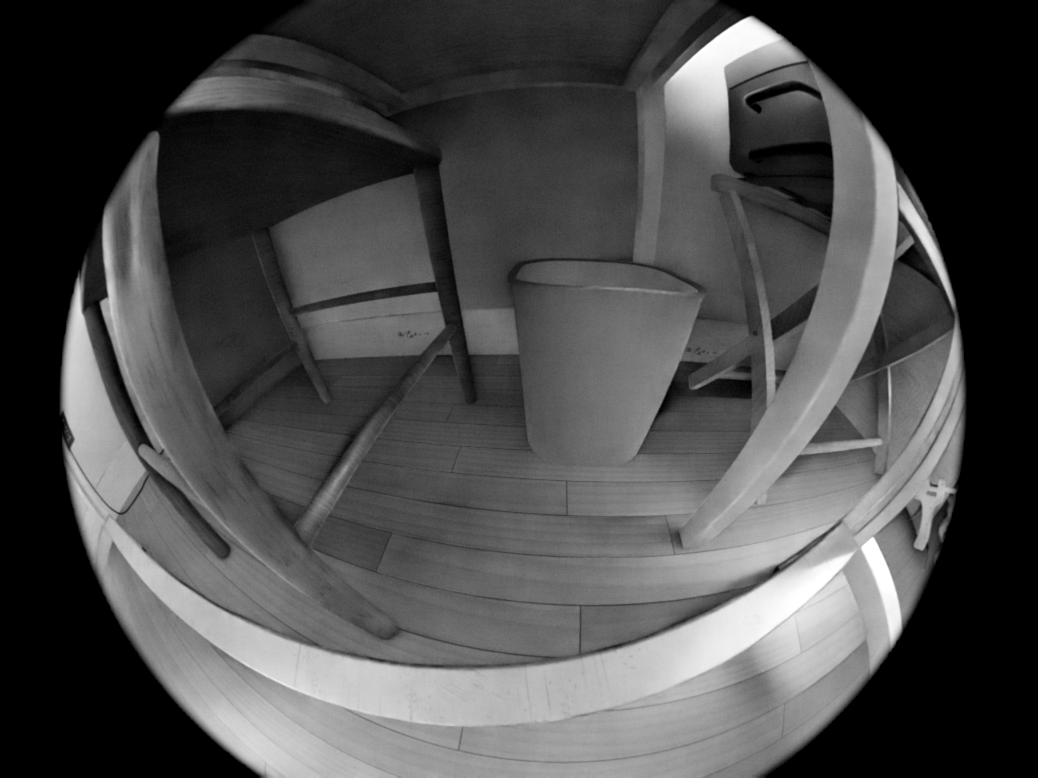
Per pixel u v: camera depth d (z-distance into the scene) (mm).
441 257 340
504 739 118
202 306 376
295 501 332
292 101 56
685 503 308
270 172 123
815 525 221
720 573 221
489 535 301
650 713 120
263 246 311
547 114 337
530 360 287
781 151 124
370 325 674
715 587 210
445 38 136
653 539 275
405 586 246
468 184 446
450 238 526
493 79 264
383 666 96
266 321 603
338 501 339
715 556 240
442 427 469
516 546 287
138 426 116
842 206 50
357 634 194
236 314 491
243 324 521
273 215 253
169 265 244
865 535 84
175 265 262
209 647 104
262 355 604
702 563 237
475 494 351
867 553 76
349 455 186
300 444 441
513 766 92
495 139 381
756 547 232
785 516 251
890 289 175
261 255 318
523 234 506
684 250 467
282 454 417
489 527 310
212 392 439
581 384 275
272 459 405
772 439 145
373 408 528
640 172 352
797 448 133
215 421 79
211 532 213
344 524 308
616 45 143
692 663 85
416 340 691
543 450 375
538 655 187
